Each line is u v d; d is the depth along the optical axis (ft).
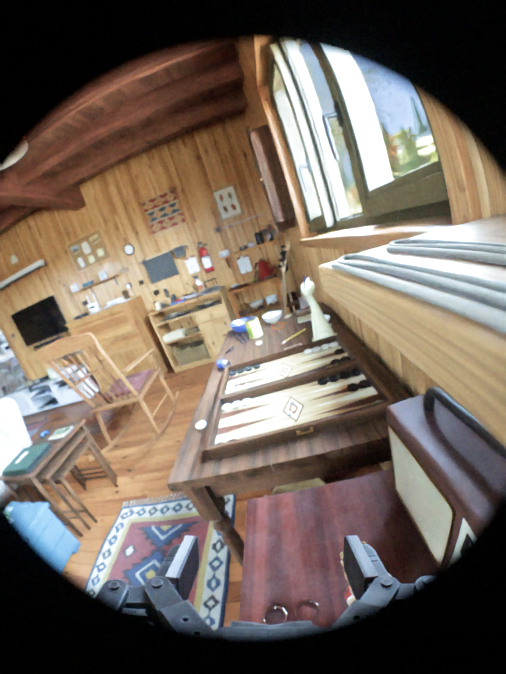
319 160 3.702
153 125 7.867
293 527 1.219
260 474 1.953
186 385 9.887
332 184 3.695
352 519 1.158
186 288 11.515
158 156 9.735
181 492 5.051
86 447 5.160
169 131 7.928
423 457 0.784
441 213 1.549
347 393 2.363
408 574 0.843
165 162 9.808
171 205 10.315
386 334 0.351
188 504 4.697
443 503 0.689
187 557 0.399
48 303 11.674
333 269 0.591
